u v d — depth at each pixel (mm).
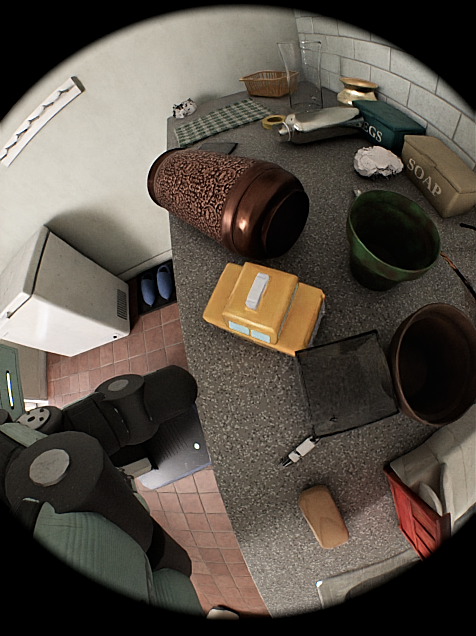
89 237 1076
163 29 254
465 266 218
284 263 291
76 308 940
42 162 541
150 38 275
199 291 309
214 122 480
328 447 208
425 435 177
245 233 212
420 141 217
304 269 281
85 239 1075
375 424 202
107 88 407
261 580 148
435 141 211
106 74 350
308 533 171
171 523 932
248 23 284
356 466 191
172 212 294
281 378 247
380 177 301
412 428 186
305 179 332
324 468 200
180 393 89
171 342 1318
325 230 292
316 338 251
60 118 418
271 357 257
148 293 1379
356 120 299
